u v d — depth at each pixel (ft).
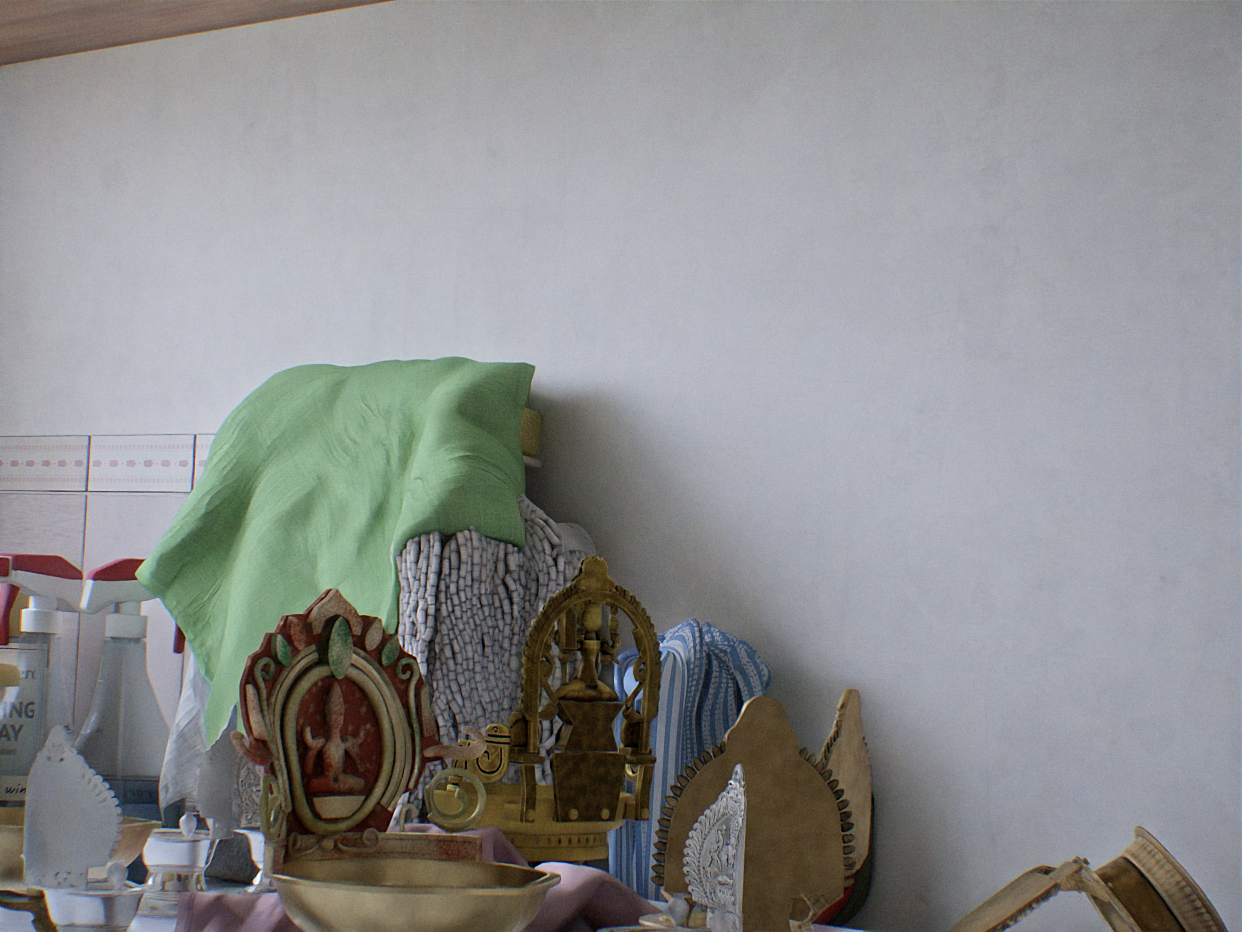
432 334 7.494
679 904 4.265
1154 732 5.898
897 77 6.484
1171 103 5.976
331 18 7.866
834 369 6.551
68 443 8.523
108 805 4.378
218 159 8.166
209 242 8.168
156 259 8.333
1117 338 6.028
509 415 6.955
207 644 7.390
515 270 7.296
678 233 6.916
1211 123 5.906
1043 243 6.175
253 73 8.084
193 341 8.187
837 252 6.569
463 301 7.422
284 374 7.456
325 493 7.159
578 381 7.114
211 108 8.205
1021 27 6.256
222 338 8.097
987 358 6.257
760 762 4.454
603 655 5.693
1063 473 6.098
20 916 5.296
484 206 7.392
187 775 7.421
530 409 7.133
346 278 7.747
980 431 6.256
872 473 6.454
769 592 6.639
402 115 7.636
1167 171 5.971
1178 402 5.914
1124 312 6.020
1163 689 5.891
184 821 5.390
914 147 6.436
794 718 6.561
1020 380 6.192
